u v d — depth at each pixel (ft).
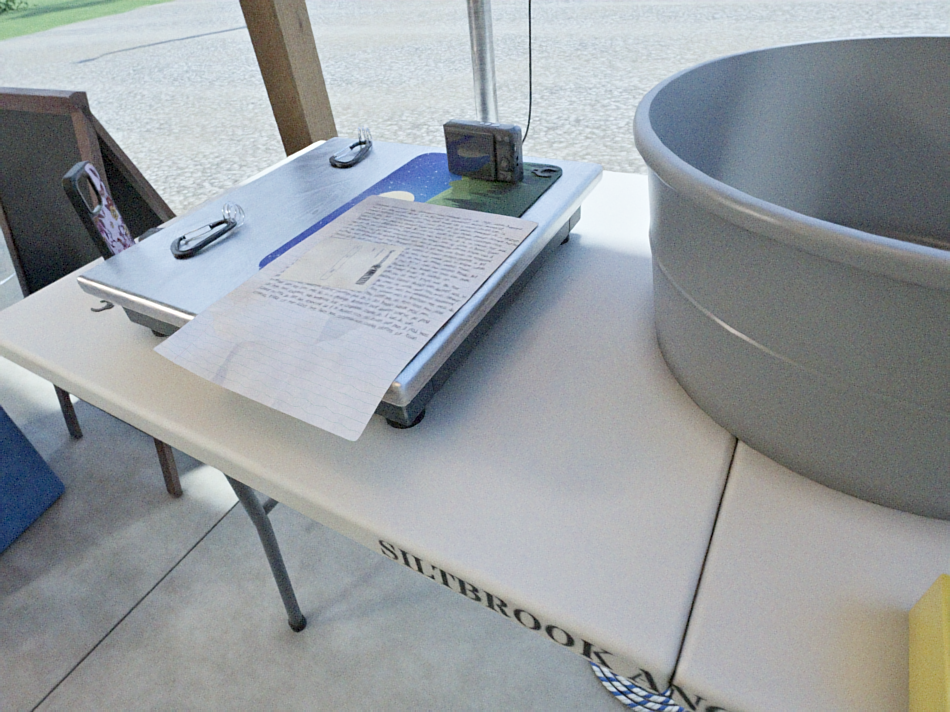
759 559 1.151
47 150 3.628
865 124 1.863
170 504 4.504
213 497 4.515
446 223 1.843
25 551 4.289
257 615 3.705
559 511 1.291
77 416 5.470
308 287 1.620
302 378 1.352
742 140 1.881
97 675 3.499
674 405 1.507
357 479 1.425
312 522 4.232
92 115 3.298
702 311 1.269
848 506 1.221
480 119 2.595
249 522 4.291
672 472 1.341
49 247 4.109
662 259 1.411
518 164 1.992
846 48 1.765
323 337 1.427
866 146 1.895
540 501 1.317
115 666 3.533
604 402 1.542
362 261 1.697
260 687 3.350
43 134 3.582
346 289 1.586
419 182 2.139
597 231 2.287
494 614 3.550
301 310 1.532
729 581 1.123
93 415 5.457
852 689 0.953
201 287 1.708
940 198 1.864
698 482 1.311
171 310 1.635
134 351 1.970
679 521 1.238
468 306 1.483
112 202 2.277
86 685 3.457
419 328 1.410
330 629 3.583
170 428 1.659
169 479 4.469
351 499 1.378
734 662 1.007
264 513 3.030
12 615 3.878
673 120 1.653
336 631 3.569
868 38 1.741
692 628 1.066
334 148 2.580
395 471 1.432
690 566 1.157
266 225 2.006
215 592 3.865
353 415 1.254
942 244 1.905
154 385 1.809
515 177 2.005
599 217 2.379
